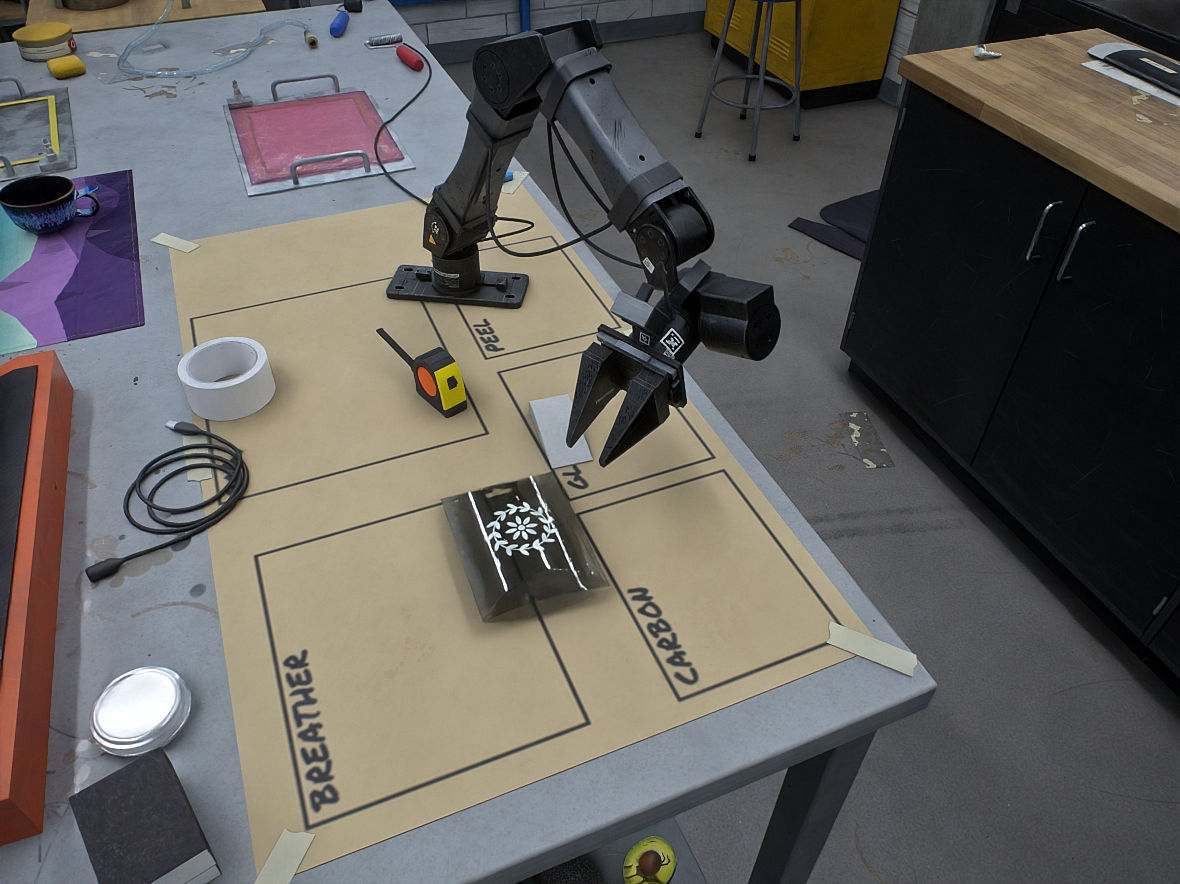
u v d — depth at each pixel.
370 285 1.250
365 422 1.036
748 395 2.498
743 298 0.845
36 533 0.829
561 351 1.143
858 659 0.809
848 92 4.033
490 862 0.670
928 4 3.705
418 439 1.016
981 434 2.073
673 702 0.772
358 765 0.725
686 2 4.643
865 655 0.809
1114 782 1.666
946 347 2.108
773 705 0.773
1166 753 1.711
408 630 0.823
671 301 0.911
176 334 1.160
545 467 0.985
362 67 1.868
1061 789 1.655
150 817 0.638
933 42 3.734
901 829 1.596
